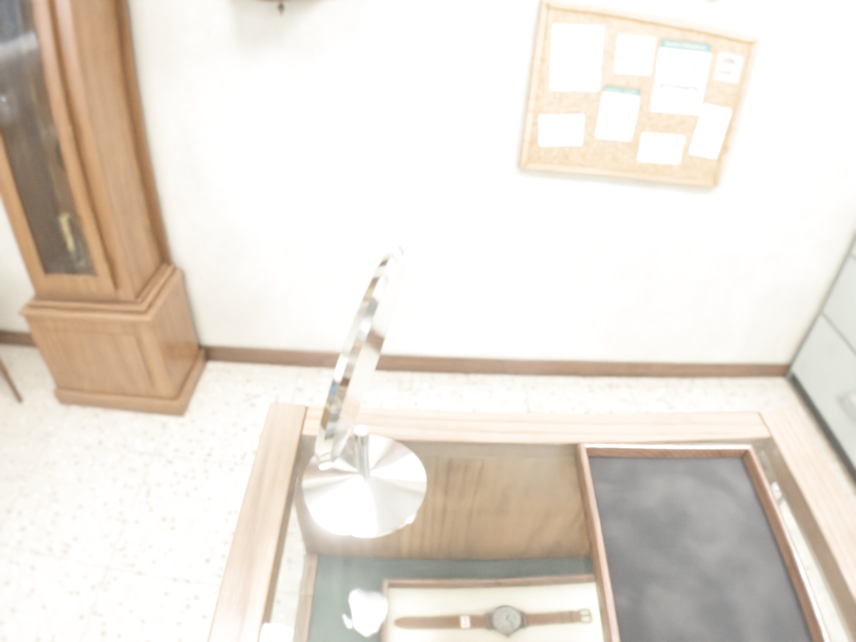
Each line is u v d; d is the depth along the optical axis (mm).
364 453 428
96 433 1557
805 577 368
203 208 1531
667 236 1605
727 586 381
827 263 1663
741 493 459
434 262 1657
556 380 1926
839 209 1536
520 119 1394
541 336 1835
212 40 1246
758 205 1536
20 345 1839
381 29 1251
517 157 1458
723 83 1305
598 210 1554
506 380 1913
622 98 1341
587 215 1564
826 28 1199
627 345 1866
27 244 1289
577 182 1502
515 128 1409
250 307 1749
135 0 1166
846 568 390
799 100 1330
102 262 1332
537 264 1664
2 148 1118
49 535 1238
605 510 446
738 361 1928
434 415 538
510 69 1314
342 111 1375
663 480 473
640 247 1629
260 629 348
